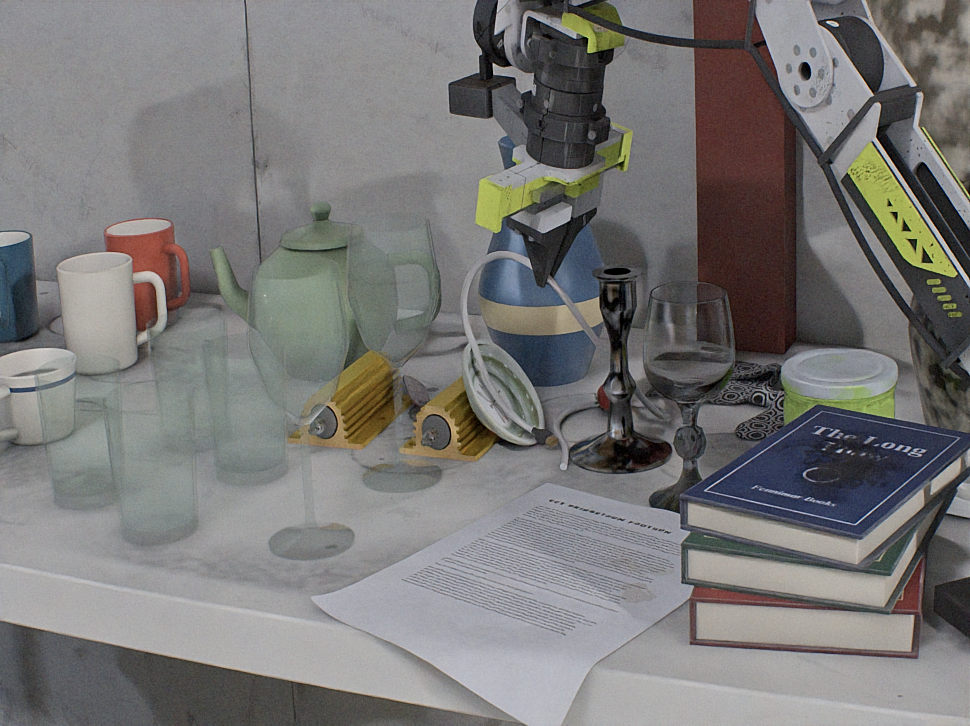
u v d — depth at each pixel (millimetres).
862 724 1080
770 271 1723
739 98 1694
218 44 1976
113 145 2067
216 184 2021
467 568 1302
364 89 1914
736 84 1692
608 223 1836
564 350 1661
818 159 1195
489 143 1869
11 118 2122
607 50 1379
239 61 1970
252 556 1341
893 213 1161
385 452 1538
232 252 2034
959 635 1156
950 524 1328
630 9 1771
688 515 1195
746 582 1165
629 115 1798
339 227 1728
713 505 1175
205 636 1274
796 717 1097
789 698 1097
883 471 1208
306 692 2141
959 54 1333
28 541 1384
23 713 2355
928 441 1257
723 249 1738
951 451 1236
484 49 1443
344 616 1234
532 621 1215
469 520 1389
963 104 1336
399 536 1366
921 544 1212
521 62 1422
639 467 1466
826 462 1230
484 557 1319
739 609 1158
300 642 1240
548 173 1405
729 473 1221
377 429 1579
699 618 1168
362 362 1632
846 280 1746
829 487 1186
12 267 1886
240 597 1273
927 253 1144
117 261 1819
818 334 1771
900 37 1371
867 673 1116
